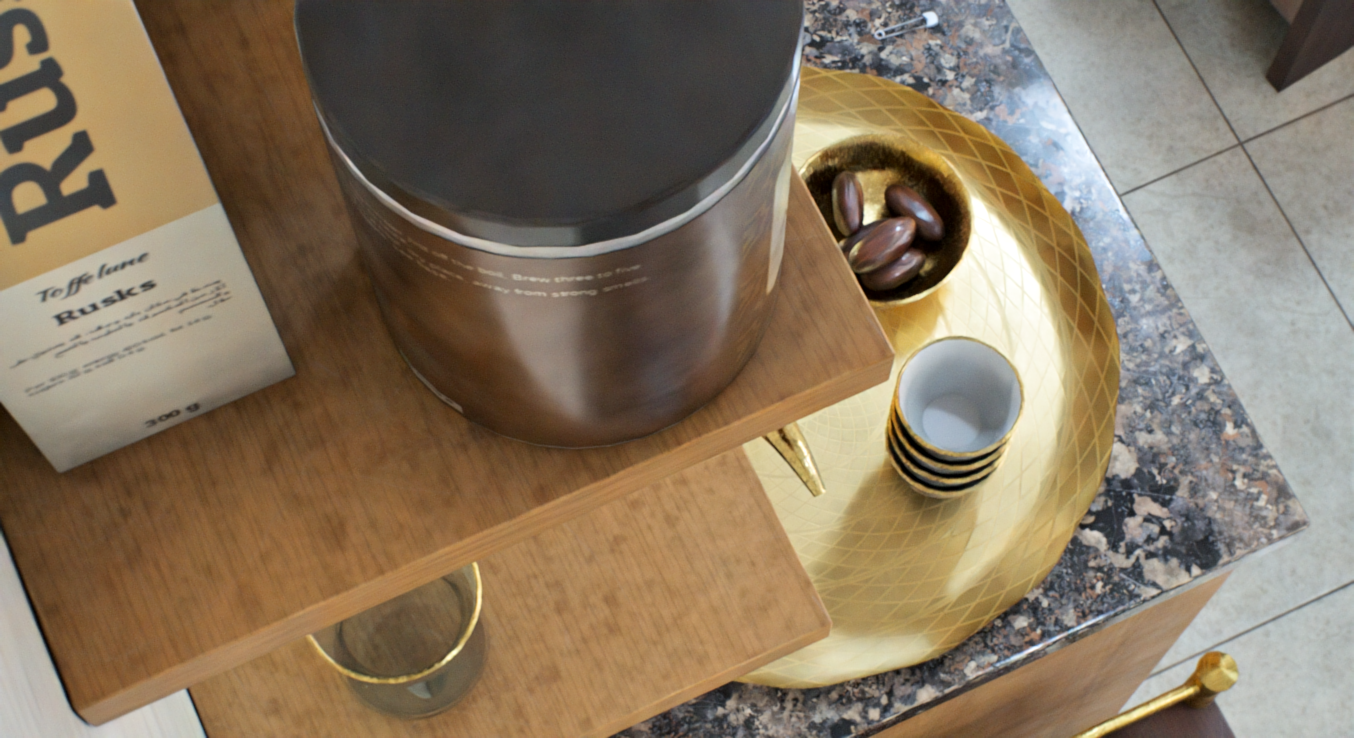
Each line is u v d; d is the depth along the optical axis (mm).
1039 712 1541
